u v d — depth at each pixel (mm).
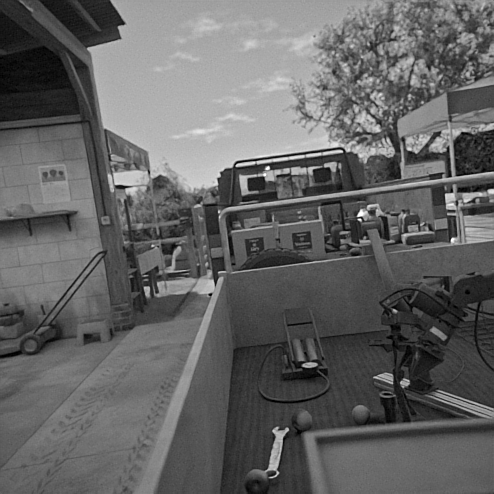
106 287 5706
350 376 1787
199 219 9121
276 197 5915
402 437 535
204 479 954
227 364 1818
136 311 6859
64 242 5662
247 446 1374
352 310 2300
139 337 5306
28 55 5527
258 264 2366
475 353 1885
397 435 538
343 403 1570
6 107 5552
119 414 3287
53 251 5670
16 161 5587
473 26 9788
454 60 9873
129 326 5734
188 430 841
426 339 1170
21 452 2966
